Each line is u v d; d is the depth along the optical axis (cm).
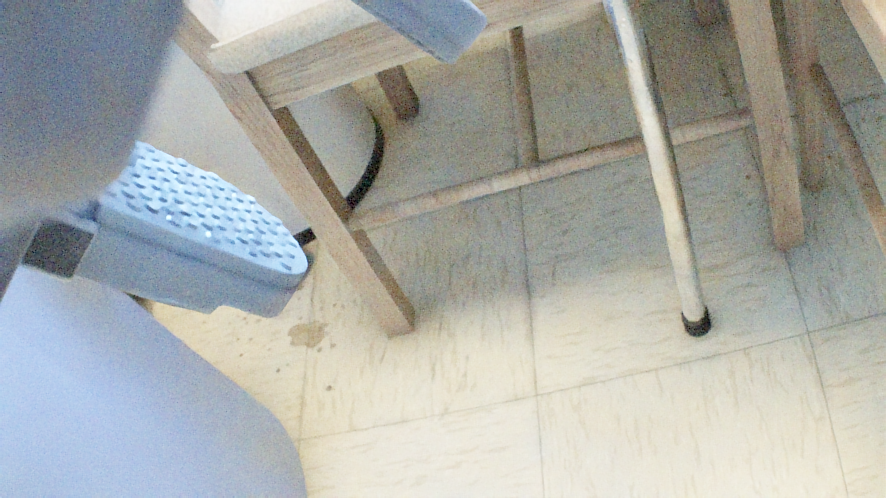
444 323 99.2
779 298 83.4
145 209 12.5
